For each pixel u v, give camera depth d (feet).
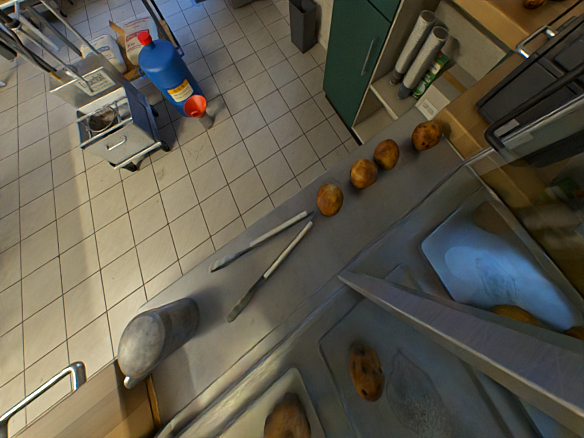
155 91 5.117
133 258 3.763
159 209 4.078
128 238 3.887
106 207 4.094
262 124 4.771
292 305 0.930
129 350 0.640
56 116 4.865
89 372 3.185
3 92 5.132
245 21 6.029
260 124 4.771
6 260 3.750
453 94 2.421
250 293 0.874
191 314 0.854
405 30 2.603
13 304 3.505
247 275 0.972
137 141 3.764
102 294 3.559
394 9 2.217
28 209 4.082
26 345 3.303
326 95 4.940
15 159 4.471
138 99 4.099
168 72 3.730
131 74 4.348
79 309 3.480
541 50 0.826
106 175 4.333
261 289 0.952
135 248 3.824
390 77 3.258
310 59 5.492
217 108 4.931
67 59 5.517
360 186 1.030
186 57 5.522
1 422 0.727
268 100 5.013
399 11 2.221
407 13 2.341
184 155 4.494
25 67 5.426
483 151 1.014
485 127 1.103
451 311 0.263
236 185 4.251
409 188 1.123
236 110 4.910
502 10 1.450
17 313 3.458
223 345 0.878
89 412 0.701
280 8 6.237
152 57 3.563
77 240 3.873
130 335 0.655
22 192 4.206
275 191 4.206
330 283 0.948
